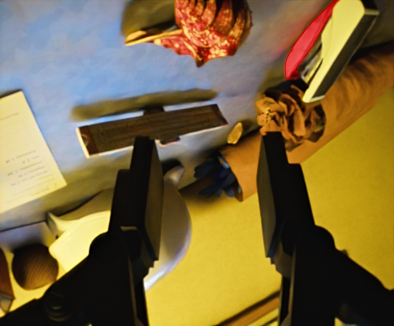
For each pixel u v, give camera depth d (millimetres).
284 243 99
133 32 227
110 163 416
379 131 794
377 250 704
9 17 161
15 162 296
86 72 240
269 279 687
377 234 715
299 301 82
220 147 590
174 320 660
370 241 711
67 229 420
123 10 203
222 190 624
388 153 776
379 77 447
